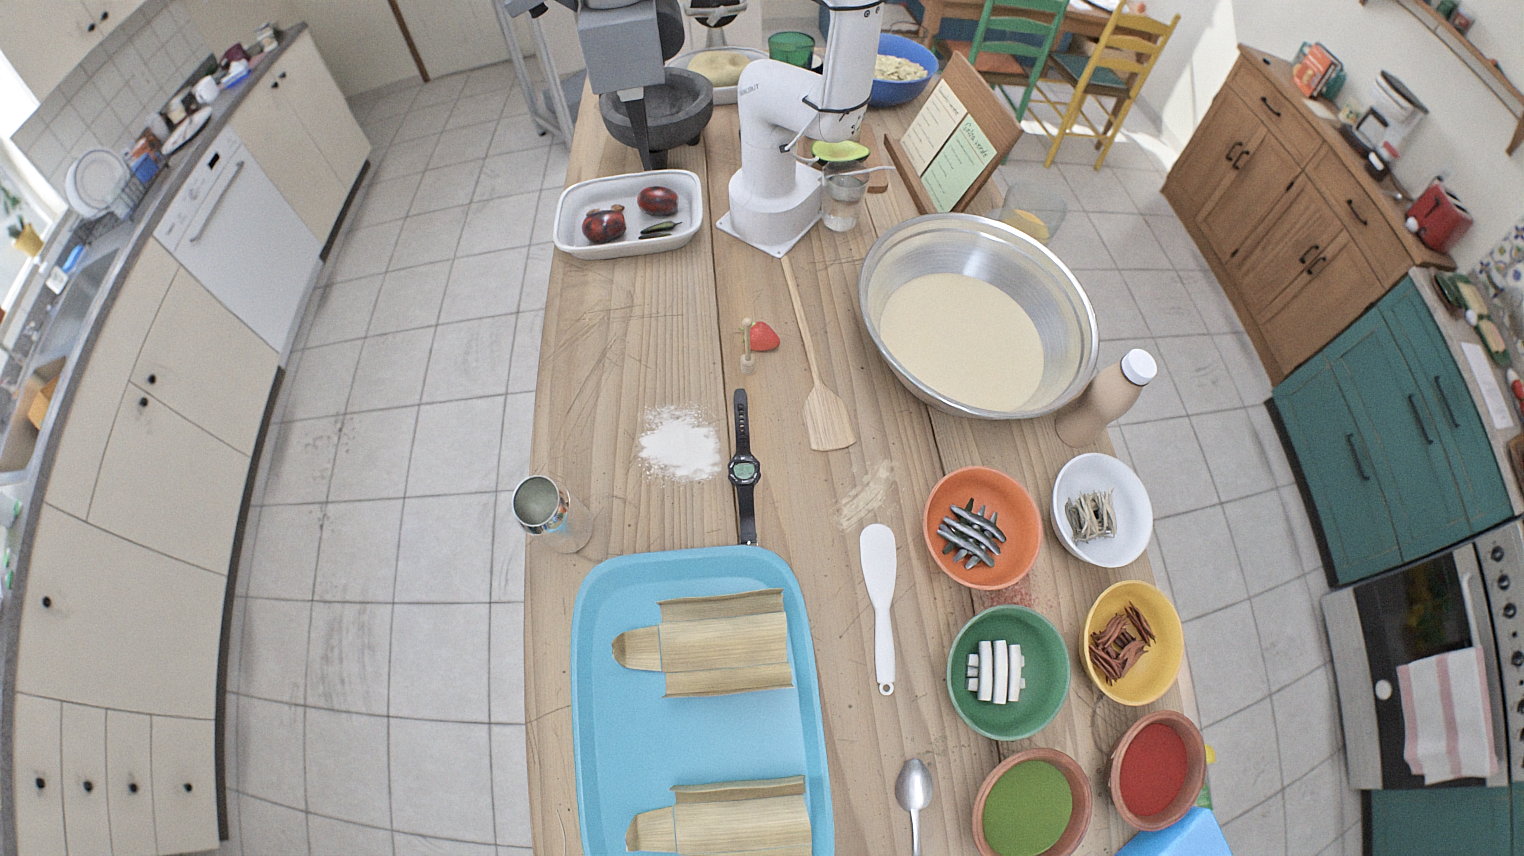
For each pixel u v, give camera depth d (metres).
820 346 0.752
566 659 0.571
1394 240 1.025
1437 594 0.792
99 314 0.882
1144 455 1.618
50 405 0.741
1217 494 1.541
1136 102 2.630
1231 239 1.831
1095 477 0.629
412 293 1.988
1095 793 0.480
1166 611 0.523
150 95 1.256
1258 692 1.225
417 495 1.600
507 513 1.575
